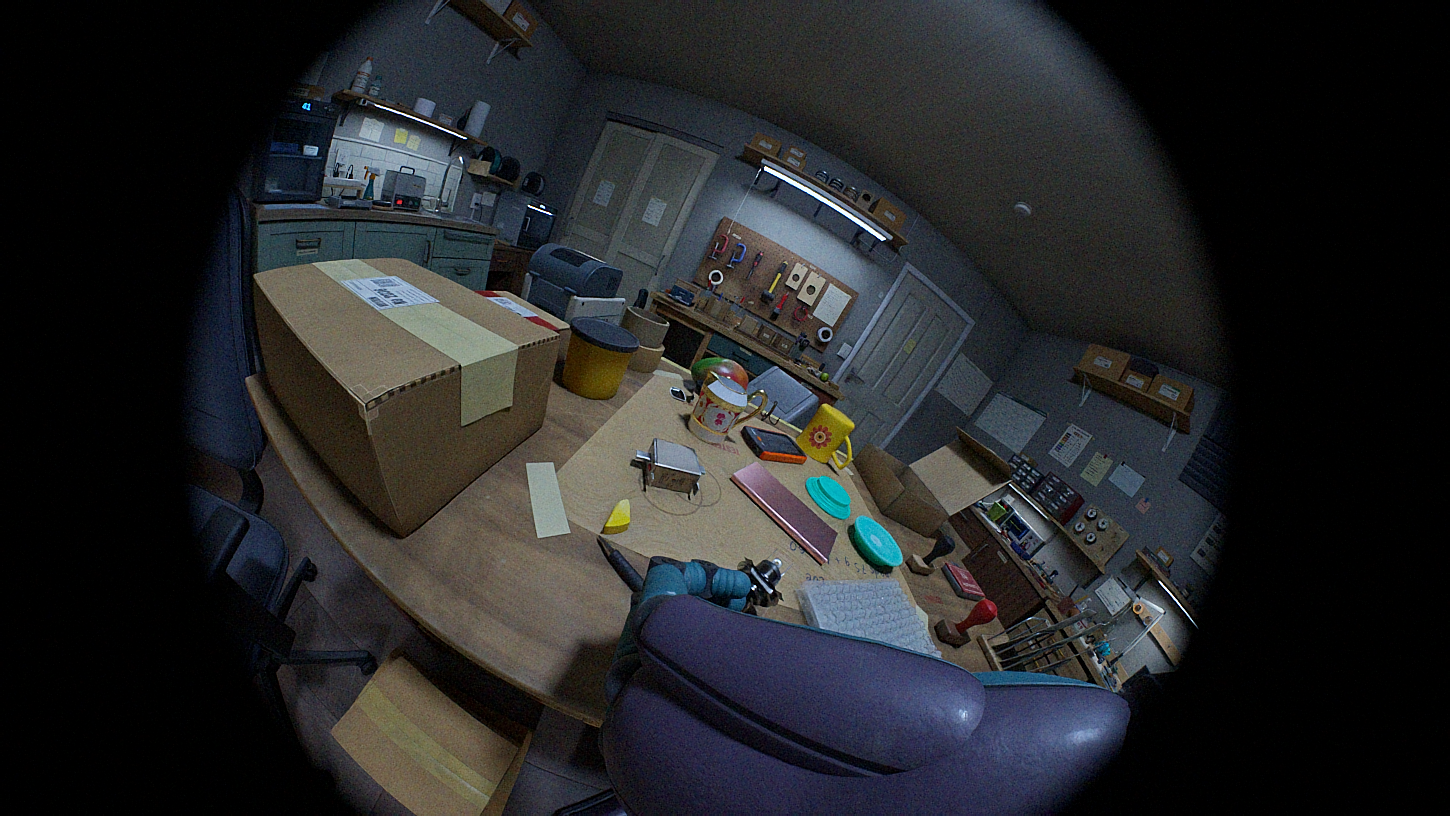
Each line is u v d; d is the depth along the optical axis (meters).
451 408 0.123
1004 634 0.275
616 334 0.343
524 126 1.329
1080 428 1.092
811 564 0.267
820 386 1.637
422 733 0.169
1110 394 0.894
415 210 0.851
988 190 0.919
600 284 0.430
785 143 1.541
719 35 0.806
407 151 0.749
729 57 0.963
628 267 2.096
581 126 1.596
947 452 0.557
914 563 0.334
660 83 1.401
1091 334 1.039
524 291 0.402
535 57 0.945
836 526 0.354
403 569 0.099
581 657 0.118
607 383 0.338
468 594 0.112
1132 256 0.405
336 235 0.480
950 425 2.221
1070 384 1.239
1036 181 0.624
